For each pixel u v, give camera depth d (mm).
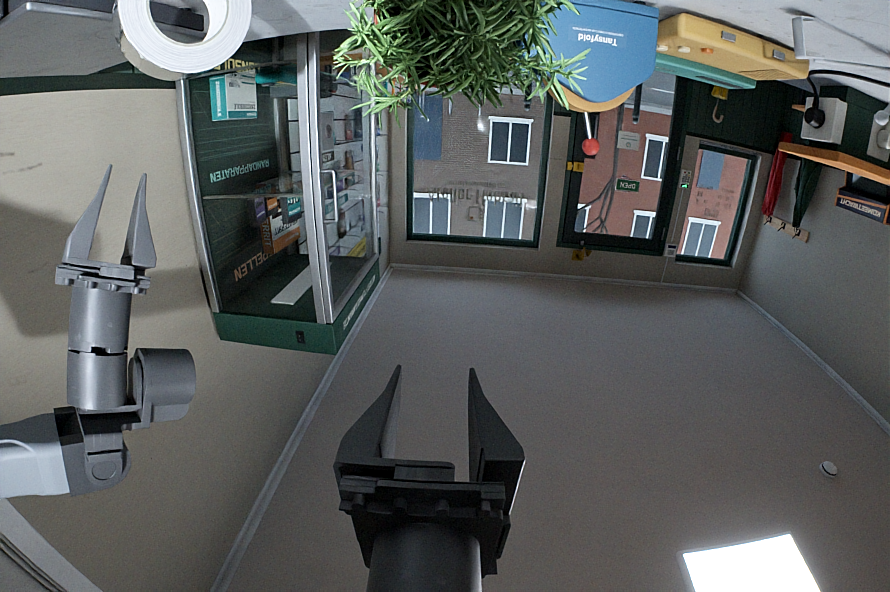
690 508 1246
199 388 962
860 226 1741
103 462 238
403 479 163
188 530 849
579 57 215
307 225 859
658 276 3334
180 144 809
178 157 810
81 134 513
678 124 2724
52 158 460
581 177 3042
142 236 254
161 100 710
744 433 1590
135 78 614
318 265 902
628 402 1891
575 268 3399
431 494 159
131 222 265
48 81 411
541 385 2044
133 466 683
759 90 2450
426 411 1846
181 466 859
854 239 1803
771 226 2763
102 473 237
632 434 1671
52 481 201
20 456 181
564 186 3094
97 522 547
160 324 803
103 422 249
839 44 277
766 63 373
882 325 1535
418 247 3474
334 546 1154
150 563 676
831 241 2034
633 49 396
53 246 489
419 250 3486
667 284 3349
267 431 1373
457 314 2780
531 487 1423
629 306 2962
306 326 984
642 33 385
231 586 951
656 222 3119
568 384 2049
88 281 225
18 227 411
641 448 1583
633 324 2685
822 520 1026
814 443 1433
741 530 1100
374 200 1319
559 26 397
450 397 1948
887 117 261
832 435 1453
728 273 3223
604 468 1493
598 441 1645
